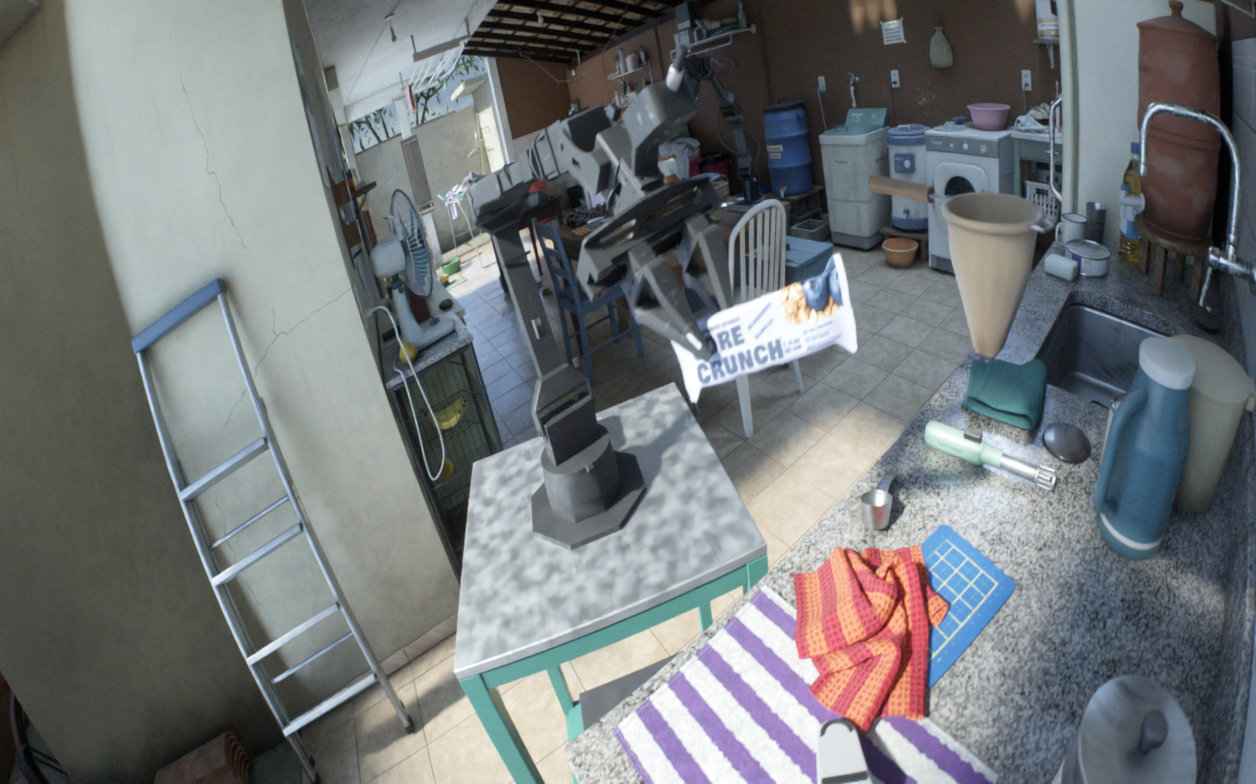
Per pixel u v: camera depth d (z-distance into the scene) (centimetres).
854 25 376.2
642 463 90.2
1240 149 51.2
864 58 381.2
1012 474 61.3
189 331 119.8
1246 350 42.9
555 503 81.6
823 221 450.2
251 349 133.1
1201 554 36.1
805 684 49.8
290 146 126.8
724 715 49.9
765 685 51.2
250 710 151.2
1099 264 92.7
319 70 349.6
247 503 140.7
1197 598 33.1
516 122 854.5
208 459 130.3
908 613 49.7
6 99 58.8
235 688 146.5
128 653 118.1
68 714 100.1
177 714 132.6
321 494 155.4
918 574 50.8
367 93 703.6
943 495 63.6
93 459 104.1
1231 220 42.1
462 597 74.5
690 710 51.5
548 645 65.1
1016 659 42.0
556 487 79.6
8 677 79.1
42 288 83.3
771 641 55.3
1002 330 40.5
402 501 172.6
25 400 83.5
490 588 74.7
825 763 39.0
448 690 172.3
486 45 740.5
